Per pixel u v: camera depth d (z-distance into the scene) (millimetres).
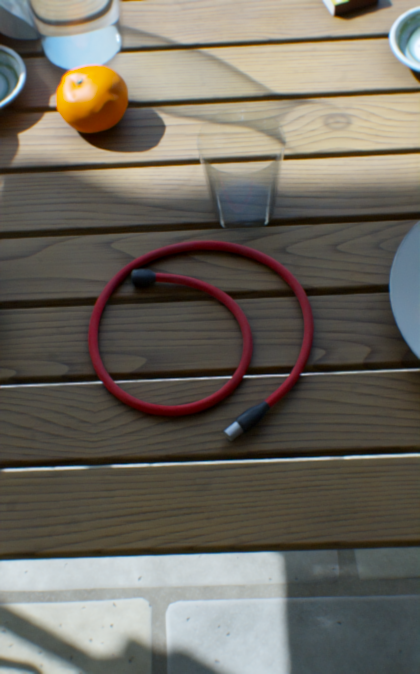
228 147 994
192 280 906
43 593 1521
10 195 979
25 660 1470
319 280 908
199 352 877
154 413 845
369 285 903
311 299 898
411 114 1002
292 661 1447
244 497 807
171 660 1458
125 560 1539
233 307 890
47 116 1029
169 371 870
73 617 1498
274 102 1021
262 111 1015
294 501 803
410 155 976
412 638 1454
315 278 910
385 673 1431
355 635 1460
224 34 1074
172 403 854
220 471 819
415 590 1491
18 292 920
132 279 906
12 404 862
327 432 832
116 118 991
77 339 891
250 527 794
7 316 908
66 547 794
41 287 922
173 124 1013
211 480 816
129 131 1012
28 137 1016
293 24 1076
